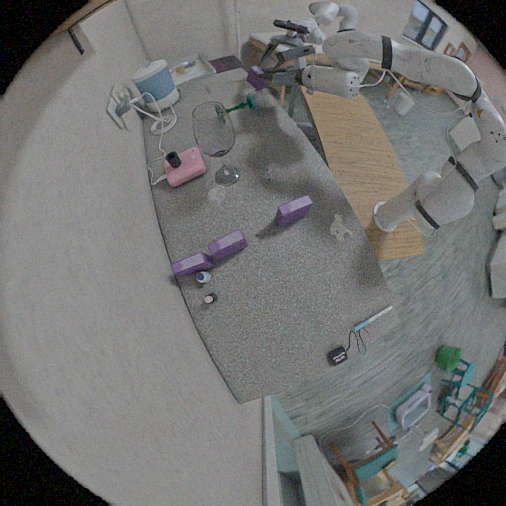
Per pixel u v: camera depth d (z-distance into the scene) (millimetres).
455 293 1147
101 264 192
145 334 223
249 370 387
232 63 939
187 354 307
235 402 359
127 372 147
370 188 654
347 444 894
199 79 579
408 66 143
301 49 268
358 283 425
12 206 50
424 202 333
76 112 149
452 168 236
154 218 438
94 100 202
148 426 113
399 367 1049
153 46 743
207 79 576
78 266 146
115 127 309
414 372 1025
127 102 296
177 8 428
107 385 107
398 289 1174
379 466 445
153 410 141
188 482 72
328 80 282
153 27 531
